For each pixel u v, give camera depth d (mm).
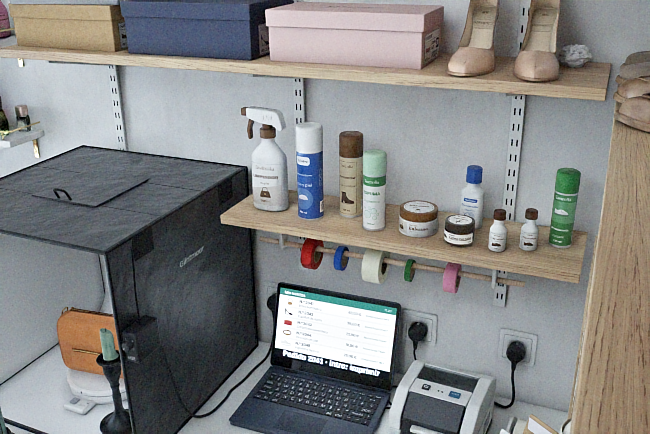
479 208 1362
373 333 1588
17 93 1871
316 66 1223
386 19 1168
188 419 1521
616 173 670
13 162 1977
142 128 1739
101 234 1259
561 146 1337
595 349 388
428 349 1635
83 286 1860
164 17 1325
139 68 1674
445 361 1628
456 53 1157
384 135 1480
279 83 1536
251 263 1703
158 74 1658
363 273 1449
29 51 1466
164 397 1421
